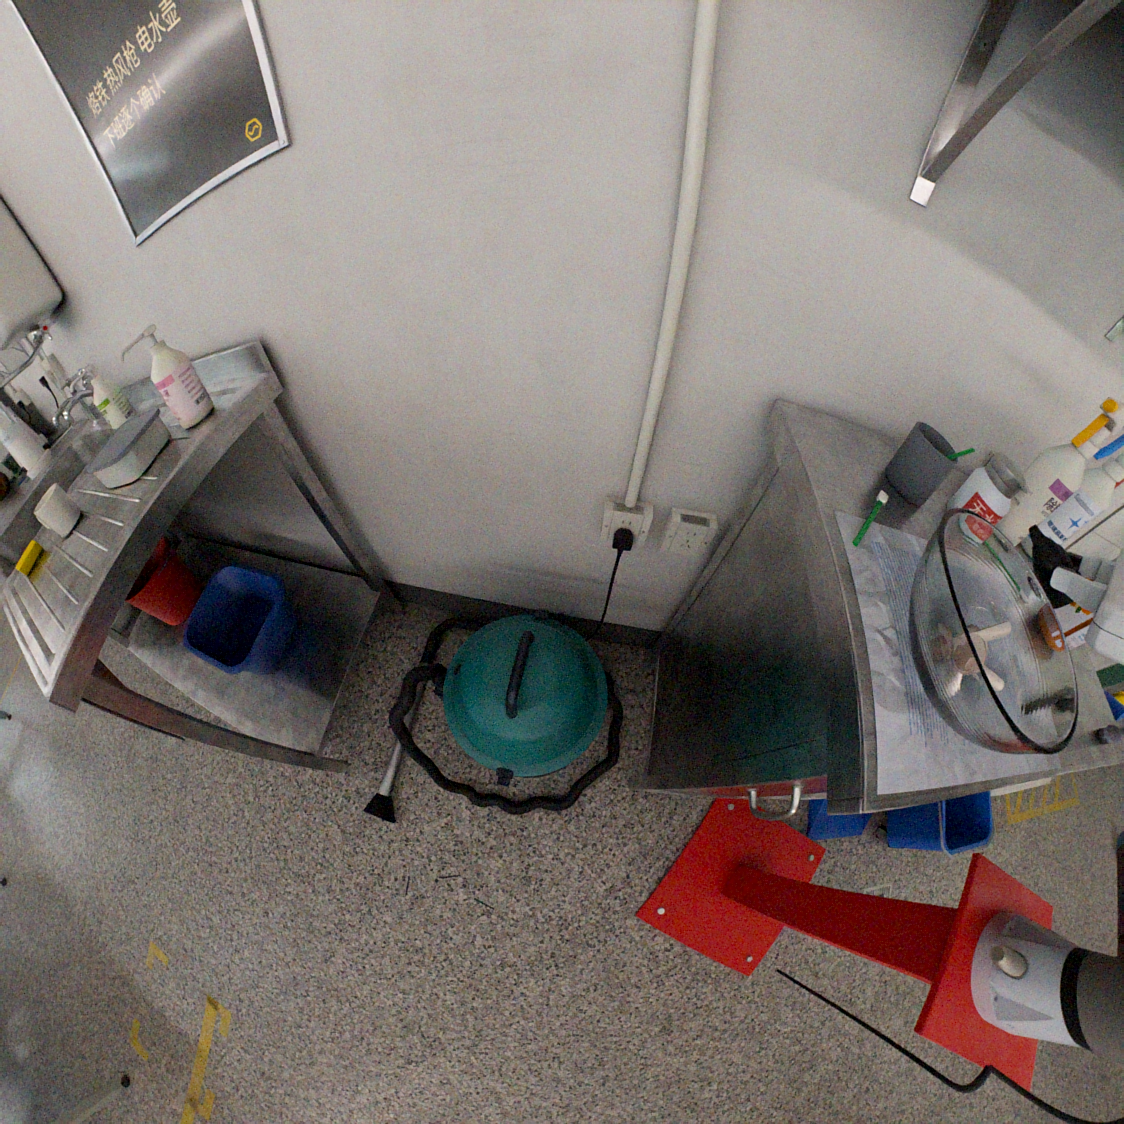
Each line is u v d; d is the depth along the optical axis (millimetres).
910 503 295
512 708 566
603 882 782
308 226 314
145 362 511
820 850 729
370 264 367
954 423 305
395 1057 436
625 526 652
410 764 974
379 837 852
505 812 901
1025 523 214
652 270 328
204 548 1199
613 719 1013
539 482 660
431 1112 324
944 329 223
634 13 94
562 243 324
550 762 649
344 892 748
